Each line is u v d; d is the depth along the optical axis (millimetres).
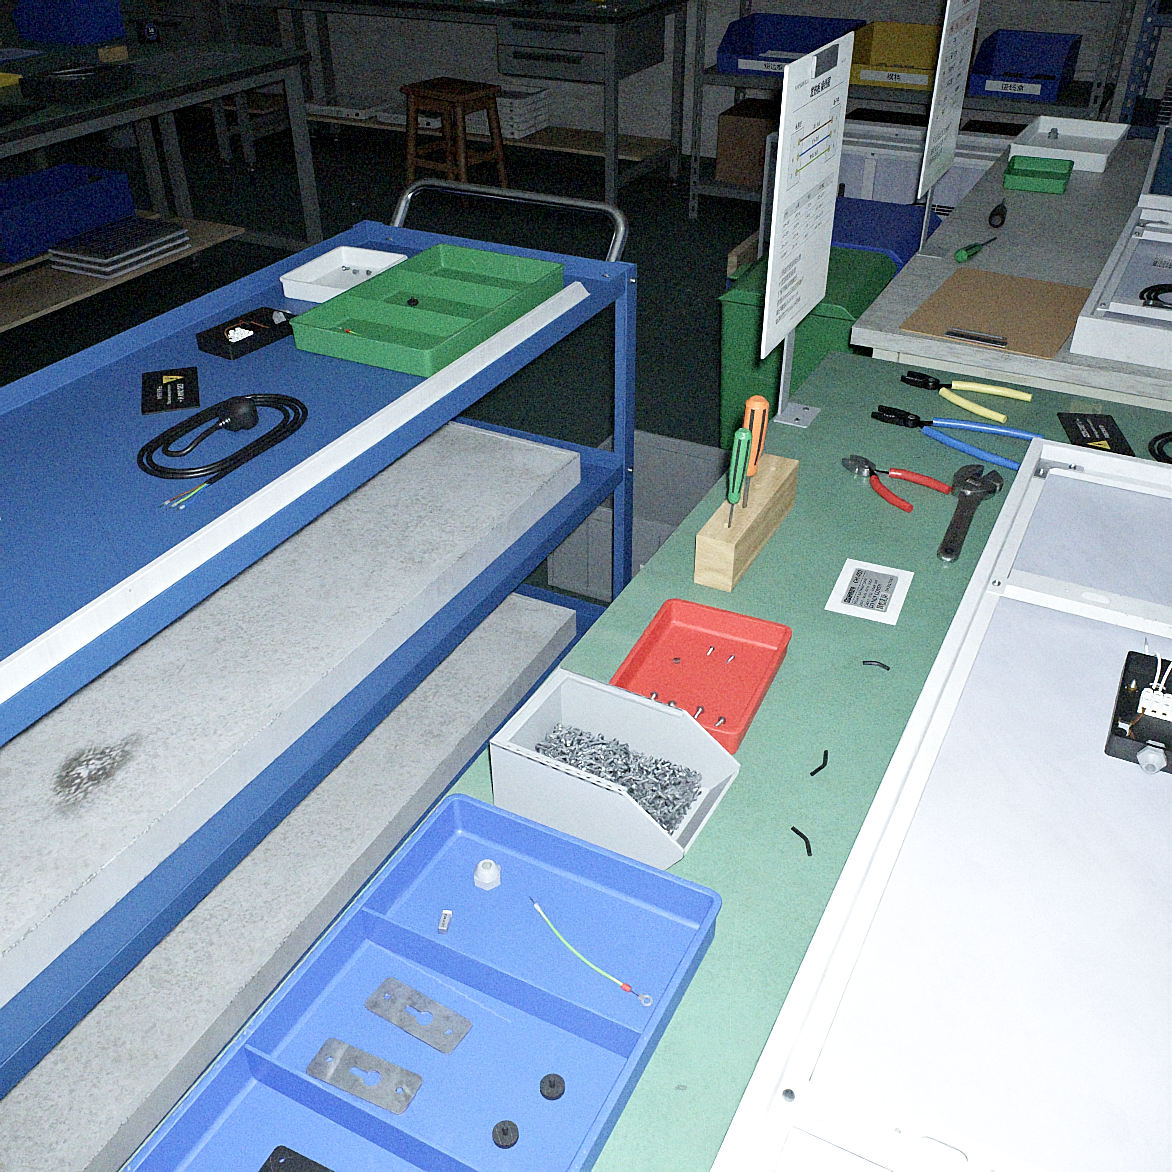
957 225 2165
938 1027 730
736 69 4456
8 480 1257
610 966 796
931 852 850
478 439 1912
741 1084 727
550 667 2010
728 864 876
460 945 812
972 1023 732
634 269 1723
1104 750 937
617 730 956
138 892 1192
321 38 5666
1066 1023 731
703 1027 761
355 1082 723
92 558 1126
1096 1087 695
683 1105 715
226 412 1328
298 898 1525
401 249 1889
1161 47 4158
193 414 1388
